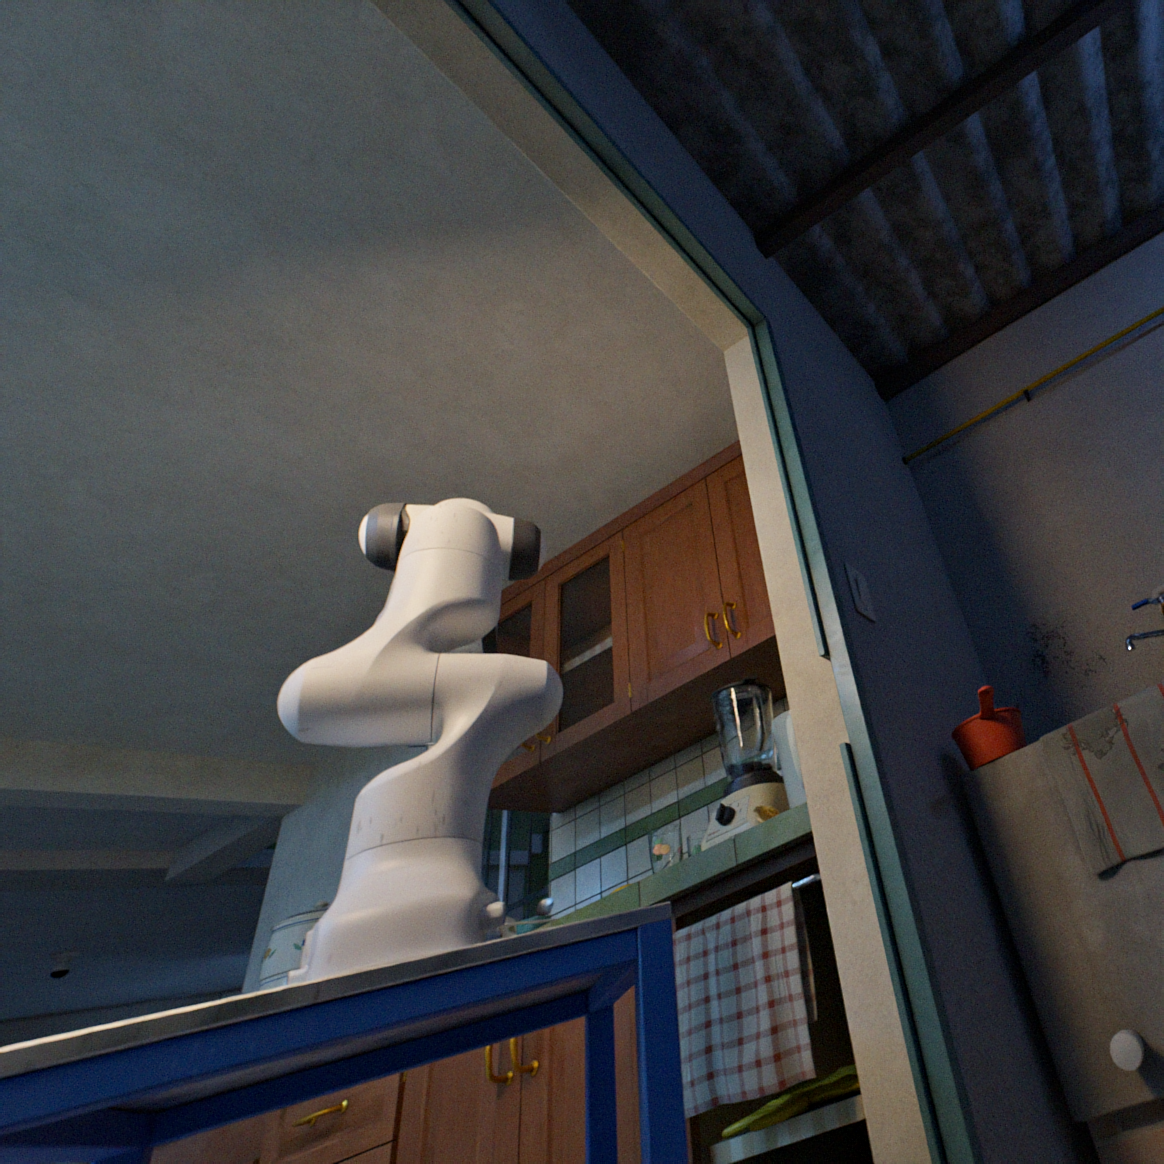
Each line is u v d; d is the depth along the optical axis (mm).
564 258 1436
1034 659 1769
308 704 641
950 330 2319
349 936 506
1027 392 2081
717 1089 902
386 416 1606
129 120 1059
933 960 808
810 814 955
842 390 1836
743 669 1648
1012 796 1086
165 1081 387
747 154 1543
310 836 2587
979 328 2258
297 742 2602
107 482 1525
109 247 1181
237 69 1050
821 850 925
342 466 1679
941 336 2296
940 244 1964
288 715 640
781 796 1247
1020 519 1960
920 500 2142
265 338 1381
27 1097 359
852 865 897
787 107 1501
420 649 722
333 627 2141
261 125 1112
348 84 1104
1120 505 1840
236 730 2421
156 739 2322
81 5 949
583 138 1077
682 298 1378
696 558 1776
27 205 1103
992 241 2036
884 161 1614
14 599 1697
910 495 2028
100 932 3443
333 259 1303
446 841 633
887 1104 765
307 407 1527
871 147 1672
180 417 1458
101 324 1271
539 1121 1028
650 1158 486
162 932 3688
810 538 1134
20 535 1564
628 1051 1019
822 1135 1169
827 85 1510
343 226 1264
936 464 2181
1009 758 1112
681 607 1716
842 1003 1387
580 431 1818
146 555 1712
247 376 1431
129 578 1753
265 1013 423
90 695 2053
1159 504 1792
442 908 548
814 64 1463
